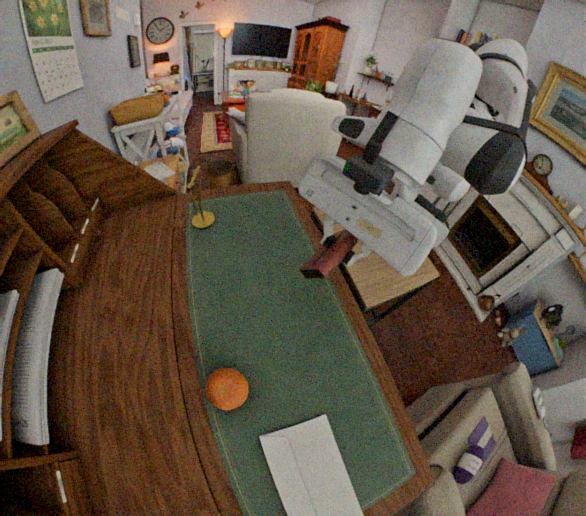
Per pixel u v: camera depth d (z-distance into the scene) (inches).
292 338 13.04
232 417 9.36
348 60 91.45
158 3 55.16
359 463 8.26
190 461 7.13
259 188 22.50
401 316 47.63
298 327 13.58
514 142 4.54
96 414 6.87
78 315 10.23
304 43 102.72
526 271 38.26
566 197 22.98
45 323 6.39
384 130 6.46
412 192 19.30
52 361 7.41
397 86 5.95
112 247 14.55
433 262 62.38
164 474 6.14
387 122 6.28
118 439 6.51
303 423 9.62
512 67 4.40
